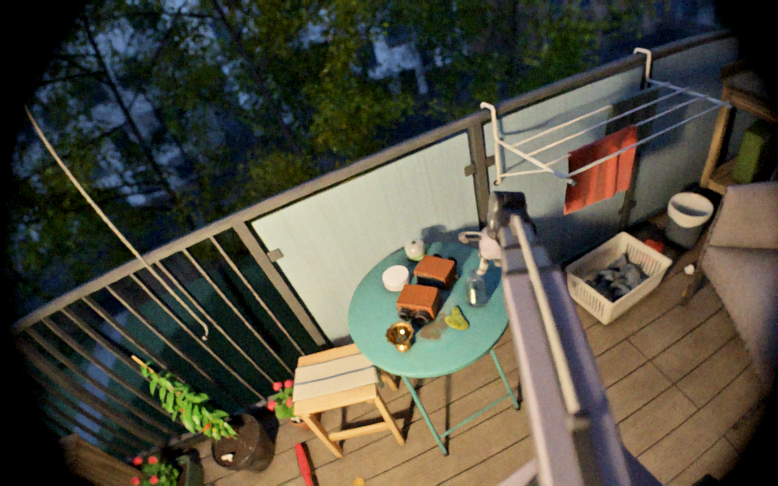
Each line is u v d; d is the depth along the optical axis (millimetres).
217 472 1587
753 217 1159
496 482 1304
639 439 1268
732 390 1269
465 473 1359
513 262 605
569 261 1993
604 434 367
